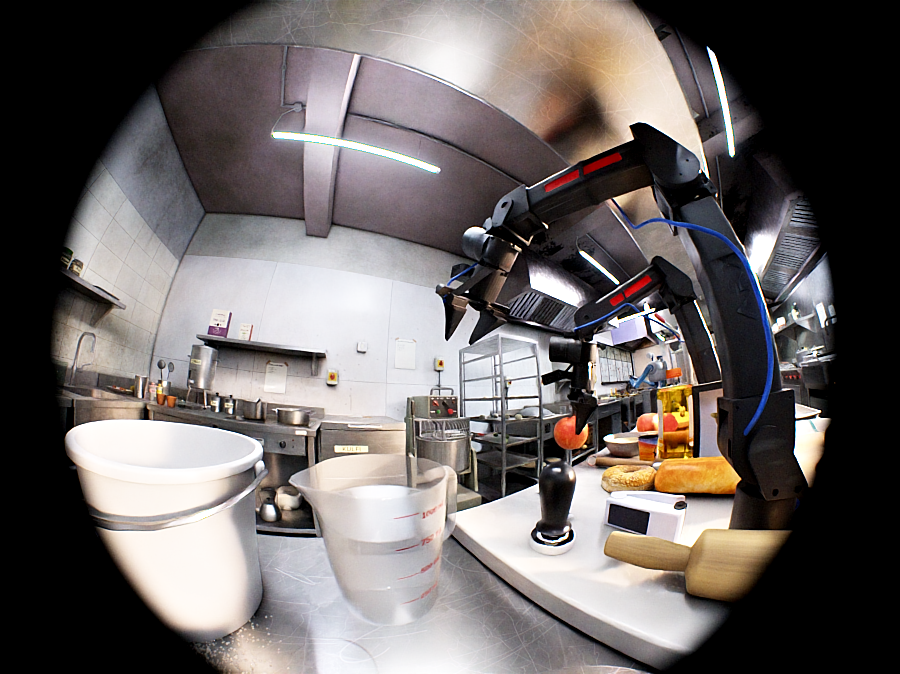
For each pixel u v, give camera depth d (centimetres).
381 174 154.9
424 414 159.8
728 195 77.4
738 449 5.8
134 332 66.9
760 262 72.1
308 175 123.6
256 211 161.0
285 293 172.6
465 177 162.0
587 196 21.9
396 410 199.6
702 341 25.5
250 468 10.2
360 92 80.3
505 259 33.1
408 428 178.5
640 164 13.8
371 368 197.9
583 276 310.1
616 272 284.5
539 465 173.6
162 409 58.7
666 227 29.8
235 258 150.4
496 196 181.9
